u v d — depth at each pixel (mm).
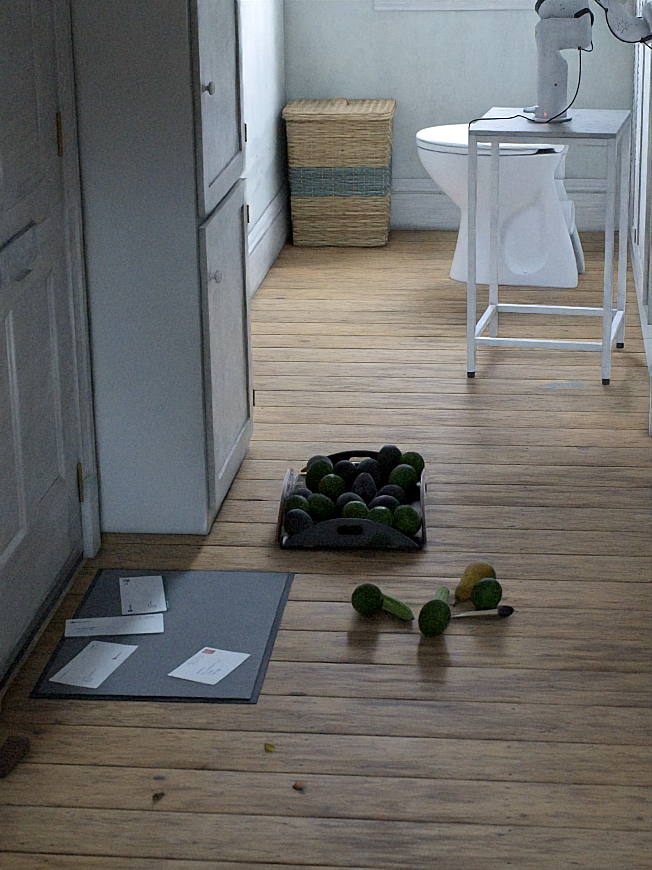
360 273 7670
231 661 4222
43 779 3744
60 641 4352
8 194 4107
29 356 4341
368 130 7939
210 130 4832
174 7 4569
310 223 8094
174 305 4794
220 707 4026
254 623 4418
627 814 3575
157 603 4533
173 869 3420
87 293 4809
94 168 4710
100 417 4906
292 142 7991
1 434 4130
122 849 3488
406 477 5169
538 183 7313
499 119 6204
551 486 5275
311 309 7145
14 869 3430
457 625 4403
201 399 4861
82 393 4740
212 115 4856
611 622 4404
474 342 6228
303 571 4726
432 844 3485
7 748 3819
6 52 4072
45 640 4365
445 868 3406
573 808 3600
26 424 4282
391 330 6843
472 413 5908
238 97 5236
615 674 4144
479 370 6349
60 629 4422
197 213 4742
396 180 8367
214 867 3424
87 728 3947
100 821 3585
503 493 5228
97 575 4720
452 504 5156
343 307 7165
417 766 3767
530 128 6027
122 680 4144
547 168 7270
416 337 6749
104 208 4738
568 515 5061
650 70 6610
